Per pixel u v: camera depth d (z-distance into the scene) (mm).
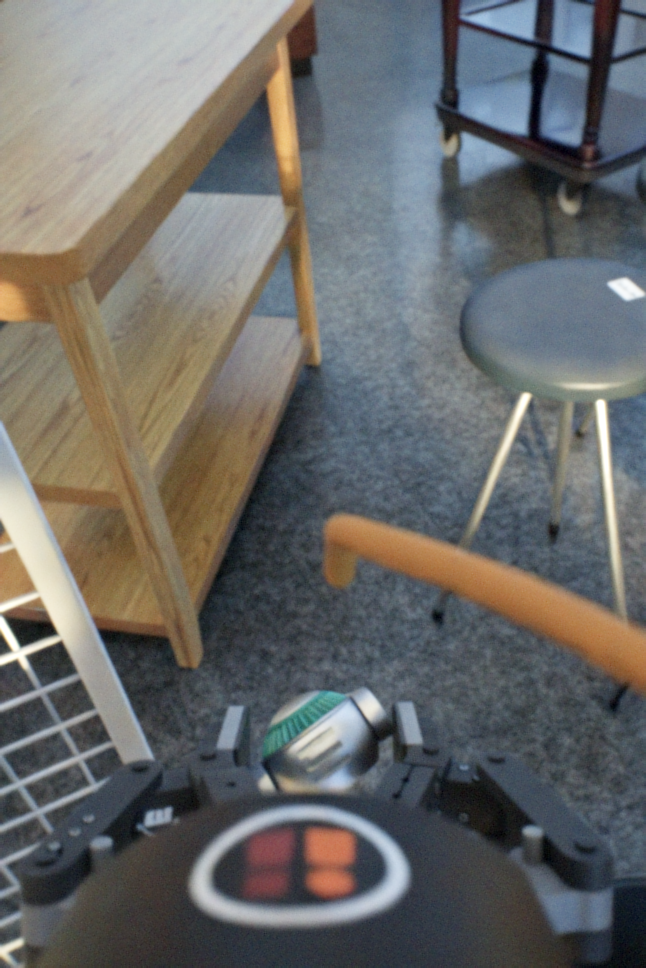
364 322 2422
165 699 1544
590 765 1395
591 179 2637
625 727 1440
